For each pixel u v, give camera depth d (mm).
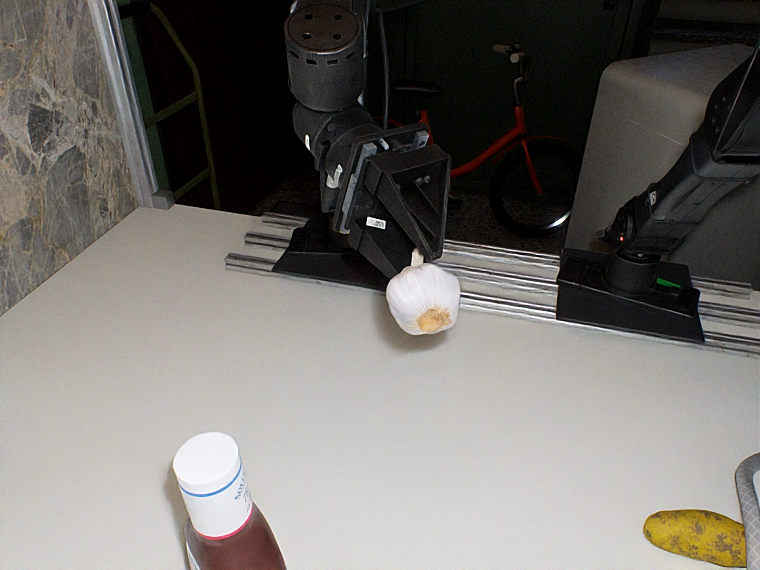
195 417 740
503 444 714
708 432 734
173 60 2065
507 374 807
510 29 2538
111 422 733
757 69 532
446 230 2674
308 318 895
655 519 603
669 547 596
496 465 690
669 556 607
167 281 964
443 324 458
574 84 2582
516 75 2629
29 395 766
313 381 791
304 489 661
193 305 916
